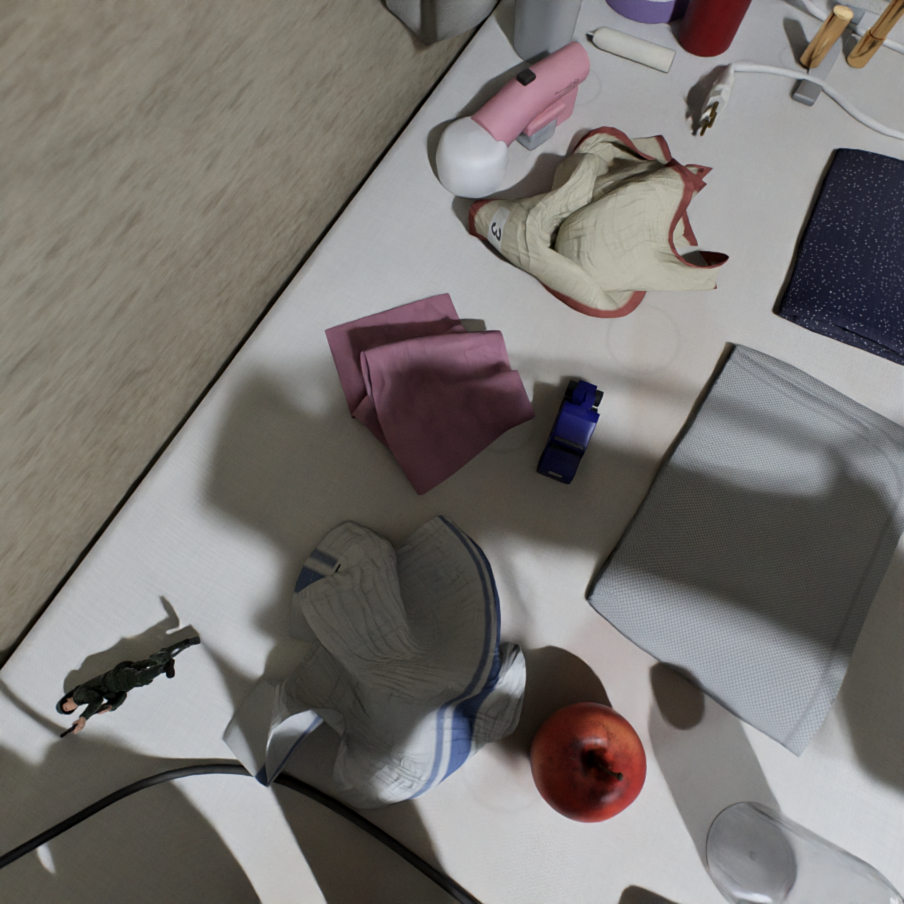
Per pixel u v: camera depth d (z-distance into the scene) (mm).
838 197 494
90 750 363
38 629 388
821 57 541
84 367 347
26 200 269
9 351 297
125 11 269
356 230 493
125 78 284
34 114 254
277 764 338
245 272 447
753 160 520
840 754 365
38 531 376
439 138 526
